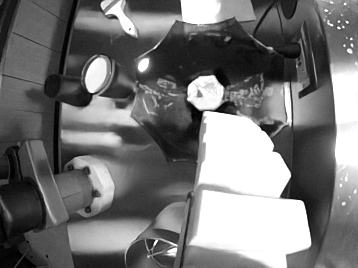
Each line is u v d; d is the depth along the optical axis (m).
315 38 0.176
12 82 1.187
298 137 0.262
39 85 1.472
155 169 0.380
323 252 0.144
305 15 0.189
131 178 0.399
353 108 0.143
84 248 0.454
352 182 0.140
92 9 0.477
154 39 0.393
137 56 0.407
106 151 0.426
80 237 0.459
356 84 0.141
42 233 1.936
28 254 2.152
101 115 0.435
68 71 0.493
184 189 0.357
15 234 0.195
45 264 1.959
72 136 0.471
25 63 1.291
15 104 1.234
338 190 0.146
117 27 0.434
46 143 1.577
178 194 0.361
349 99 0.145
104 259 0.426
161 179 0.374
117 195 0.412
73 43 0.495
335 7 0.147
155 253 0.285
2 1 0.934
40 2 1.307
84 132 0.454
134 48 0.411
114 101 0.423
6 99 1.146
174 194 0.363
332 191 0.149
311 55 0.193
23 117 1.320
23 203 0.217
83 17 0.489
